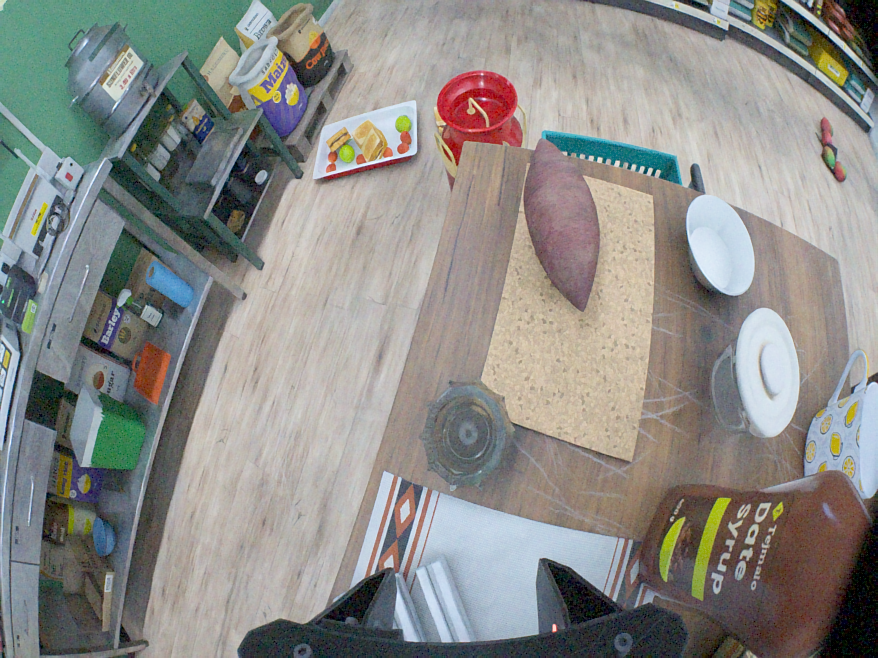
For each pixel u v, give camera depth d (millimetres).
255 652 57
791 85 615
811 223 501
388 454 261
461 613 180
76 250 776
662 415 182
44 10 693
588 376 216
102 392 1224
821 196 460
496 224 295
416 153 1458
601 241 244
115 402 1158
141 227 1487
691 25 1047
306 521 1065
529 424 223
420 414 263
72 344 795
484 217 302
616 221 243
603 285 232
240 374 1403
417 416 263
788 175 614
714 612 58
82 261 802
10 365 628
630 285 222
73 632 810
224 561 1110
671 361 191
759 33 682
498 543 203
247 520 1144
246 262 1635
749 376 117
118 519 1103
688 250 196
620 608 65
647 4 1172
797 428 100
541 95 1316
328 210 1535
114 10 1015
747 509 67
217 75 1518
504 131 806
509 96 799
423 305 295
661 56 1114
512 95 772
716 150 861
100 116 974
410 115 1541
